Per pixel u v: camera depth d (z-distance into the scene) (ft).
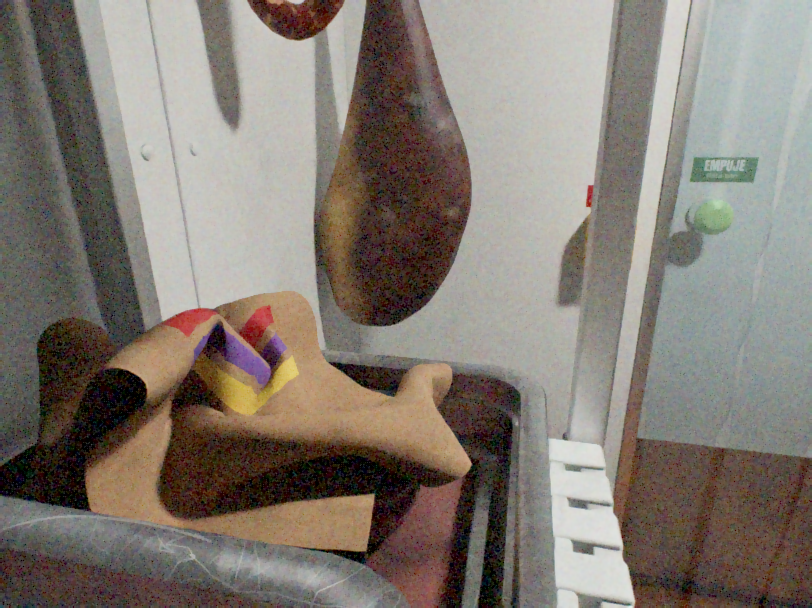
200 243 2.016
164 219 1.806
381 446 0.748
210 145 2.038
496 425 1.236
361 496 0.777
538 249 3.543
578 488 1.146
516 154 3.362
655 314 3.492
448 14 3.174
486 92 3.276
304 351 1.193
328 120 3.202
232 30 2.134
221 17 2.054
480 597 0.884
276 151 2.572
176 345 0.692
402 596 0.421
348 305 3.114
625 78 1.021
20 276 1.301
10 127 1.251
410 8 2.574
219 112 2.082
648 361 3.616
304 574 0.441
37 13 1.300
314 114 2.991
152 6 1.684
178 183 1.877
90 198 1.494
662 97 3.053
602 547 1.001
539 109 3.236
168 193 1.817
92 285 1.521
